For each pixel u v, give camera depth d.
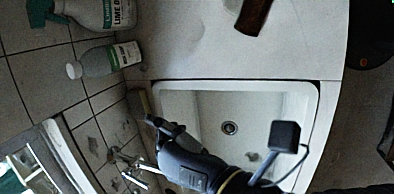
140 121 0.547
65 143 0.296
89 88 0.373
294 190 0.433
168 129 0.226
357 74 0.887
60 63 0.294
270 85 0.341
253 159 0.736
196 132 0.750
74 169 0.354
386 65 0.770
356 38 0.639
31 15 0.172
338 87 0.287
